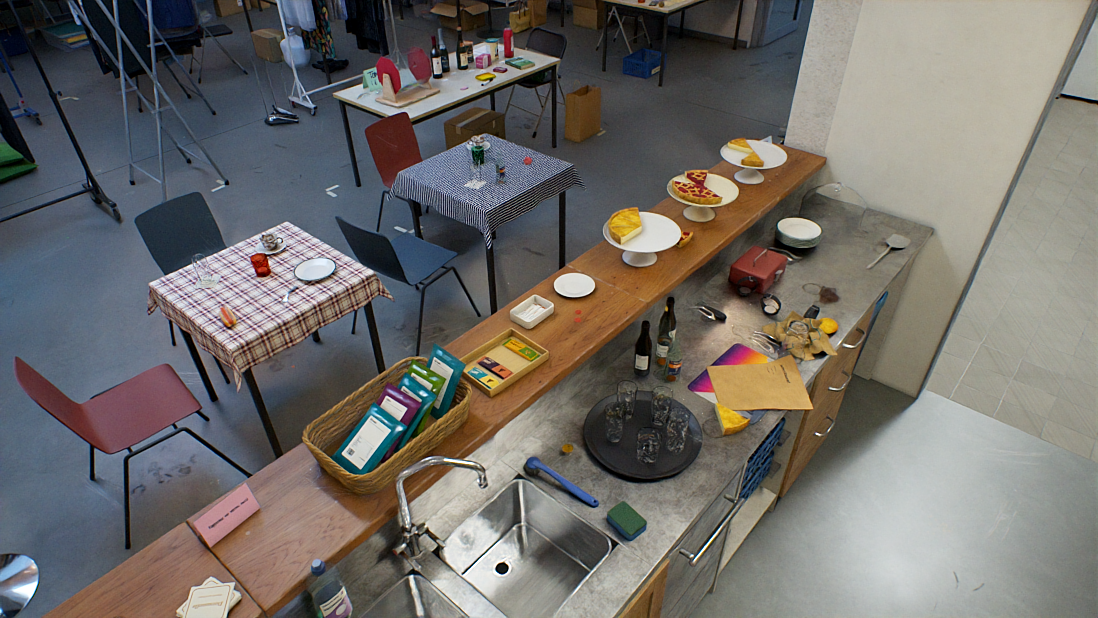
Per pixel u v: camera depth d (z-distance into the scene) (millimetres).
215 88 7226
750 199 2897
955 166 2862
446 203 3765
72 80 7497
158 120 4936
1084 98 6604
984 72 2637
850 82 2978
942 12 2633
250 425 3432
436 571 1763
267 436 3145
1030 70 2539
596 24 8584
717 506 2173
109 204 4945
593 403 2224
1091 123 6142
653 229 2511
